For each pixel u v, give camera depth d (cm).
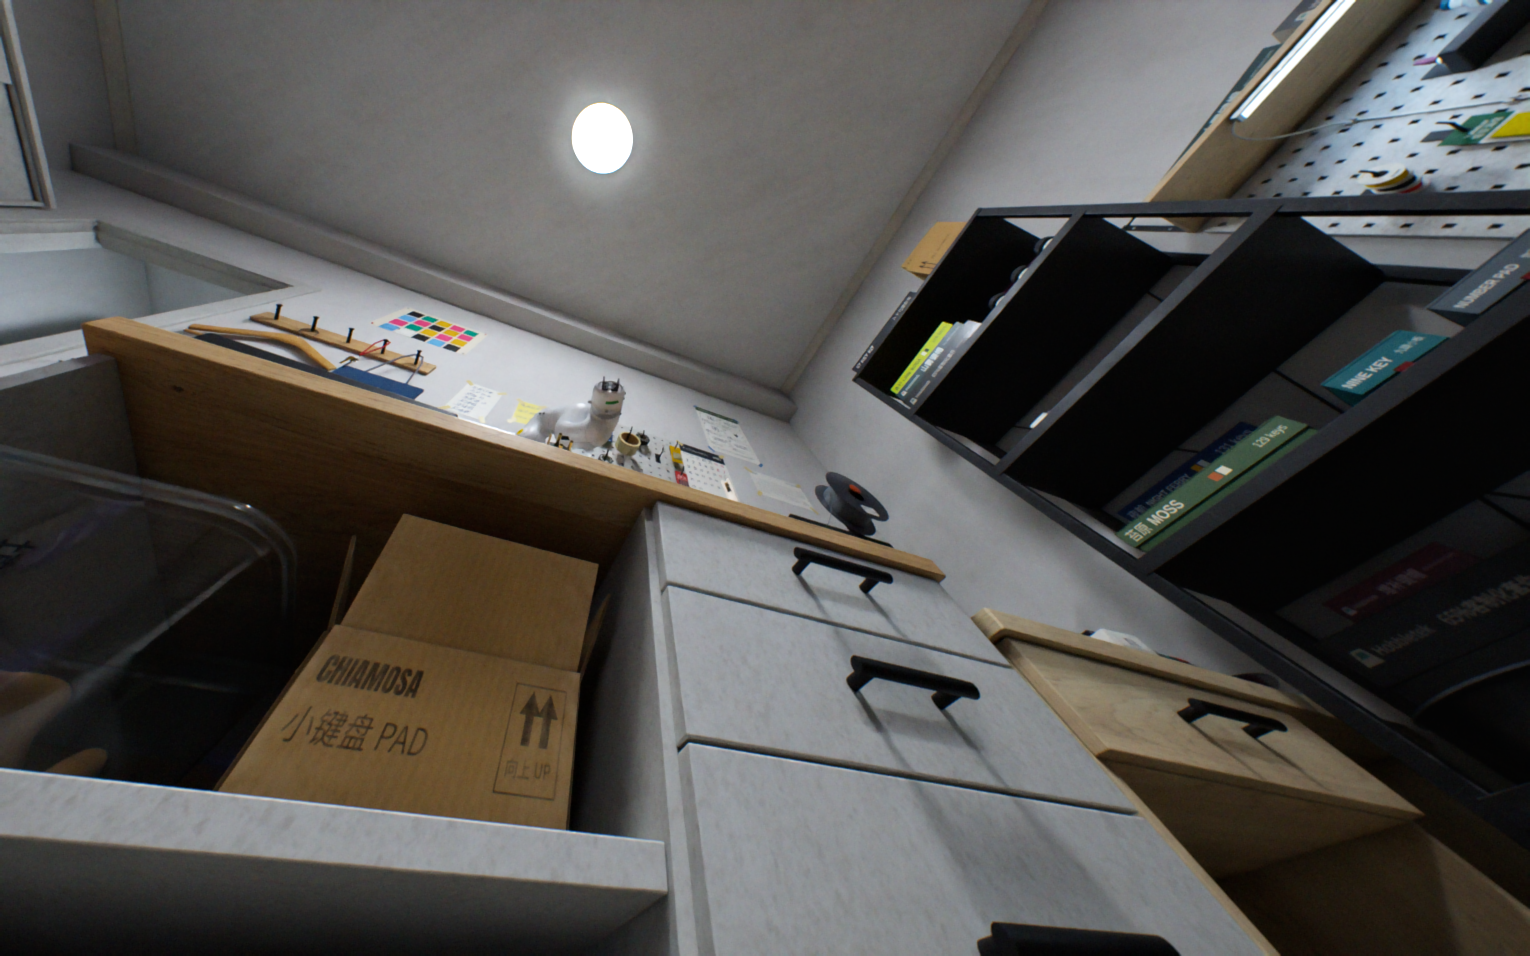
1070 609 97.9
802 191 202.0
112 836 13.7
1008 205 151.7
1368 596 58.9
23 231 123.1
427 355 144.9
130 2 163.6
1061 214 99.5
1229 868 48.4
